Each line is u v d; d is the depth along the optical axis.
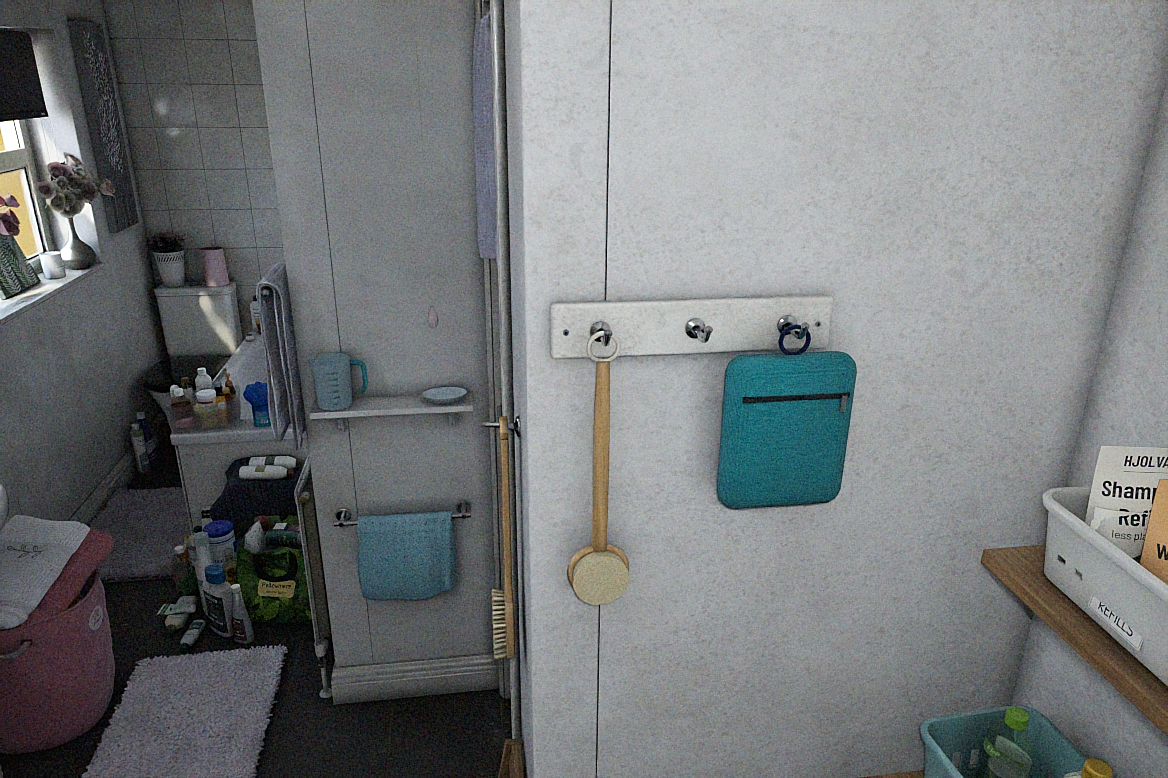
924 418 1.144
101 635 2.444
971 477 1.193
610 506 1.119
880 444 1.149
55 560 2.351
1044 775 1.221
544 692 1.217
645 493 1.120
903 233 1.039
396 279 2.133
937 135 1.000
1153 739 1.085
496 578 2.451
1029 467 1.202
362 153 2.009
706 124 0.953
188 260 4.383
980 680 1.343
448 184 2.066
